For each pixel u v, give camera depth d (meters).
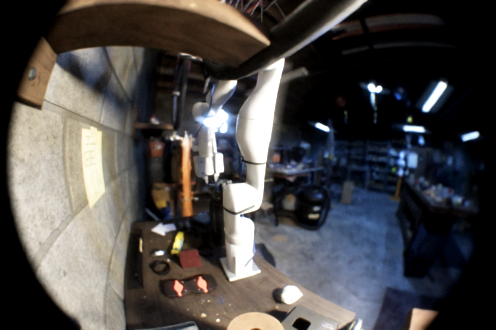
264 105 0.303
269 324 0.106
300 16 0.088
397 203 2.255
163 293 0.228
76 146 0.131
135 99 0.676
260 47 0.135
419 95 1.080
